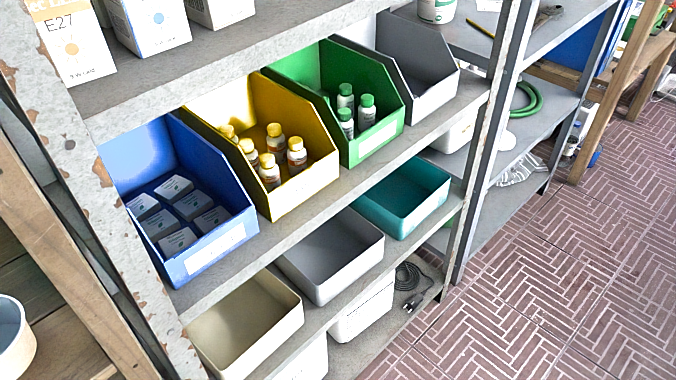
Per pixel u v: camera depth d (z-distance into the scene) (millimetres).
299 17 540
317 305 1011
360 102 863
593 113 2040
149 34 469
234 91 848
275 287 1010
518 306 1574
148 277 548
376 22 1039
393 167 862
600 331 1502
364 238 1134
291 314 923
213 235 654
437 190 1152
